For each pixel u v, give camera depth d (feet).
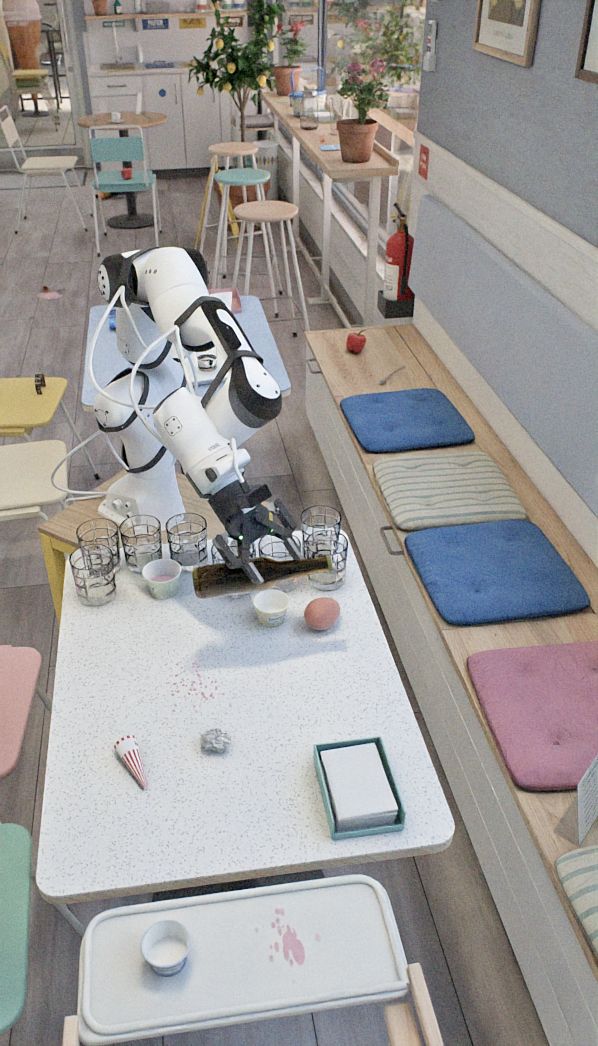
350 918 3.583
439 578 6.960
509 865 5.700
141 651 5.092
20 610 9.186
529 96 8.016
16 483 8.445
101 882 3.843
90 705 4.738
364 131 11.890
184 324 4.918
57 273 18.551
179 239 20.509
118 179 19.189
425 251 10.814
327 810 4.037
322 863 3.939
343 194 17.278
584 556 7.387
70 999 5.789
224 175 15.283
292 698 4.757
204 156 25.468
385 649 5.072
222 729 4.578
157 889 3.871
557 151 7.572
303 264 18.777
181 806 4.174
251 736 4.534
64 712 4.698
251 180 14.972
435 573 7.018
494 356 8.821
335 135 13.934
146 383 6.139
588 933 4.532
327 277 16.550
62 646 5.140
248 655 5.049
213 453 4.567
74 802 4.204
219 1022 3.250
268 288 17.527
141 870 3.890
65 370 14.332
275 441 12.186
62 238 20.743
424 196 10.847
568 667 6.076
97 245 19.382
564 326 7.347
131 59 25.296
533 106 7.954
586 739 5.527
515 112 8.349
